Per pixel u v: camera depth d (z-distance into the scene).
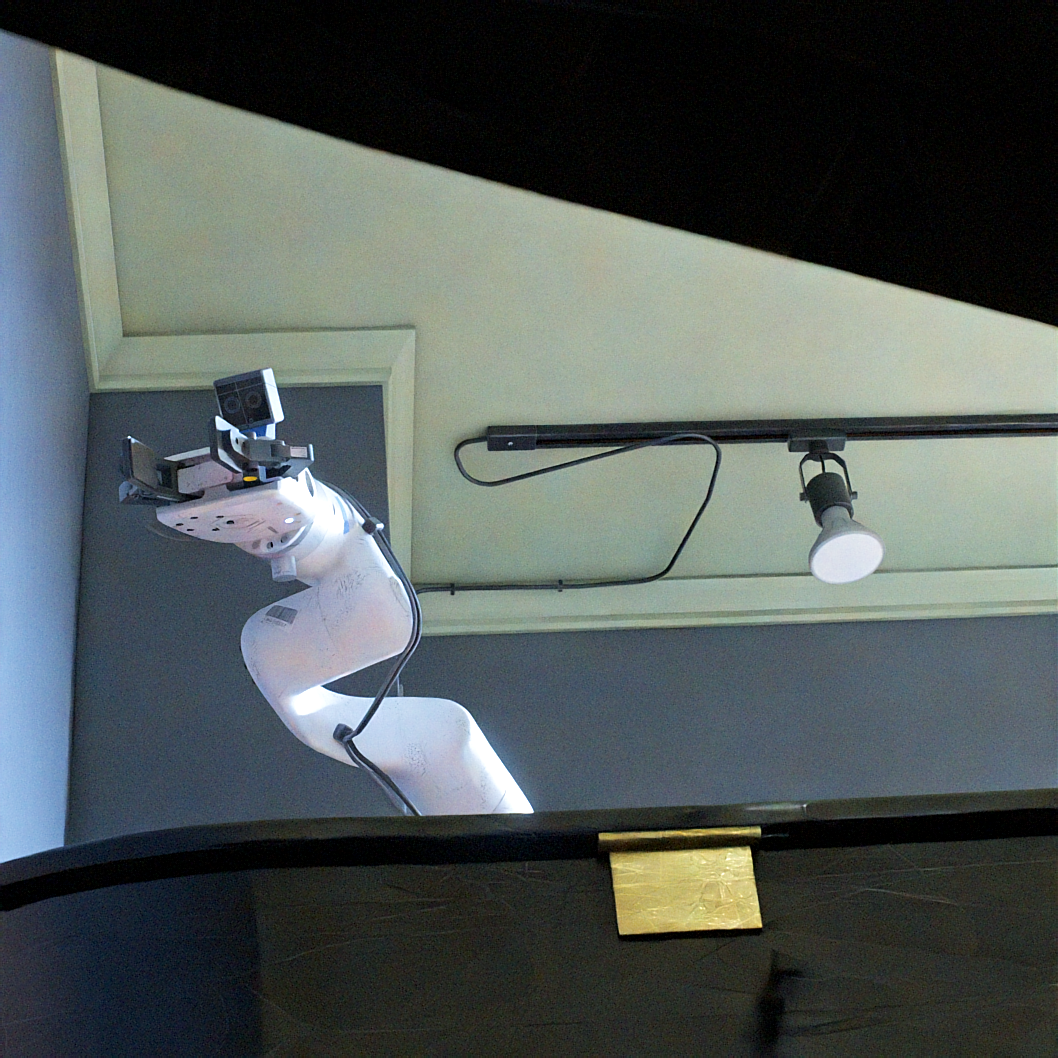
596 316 3.508
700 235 0.427
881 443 3.778
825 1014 1.109
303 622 1.853
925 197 0.423
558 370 3.591
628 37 0.390
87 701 3.097
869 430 3.721
